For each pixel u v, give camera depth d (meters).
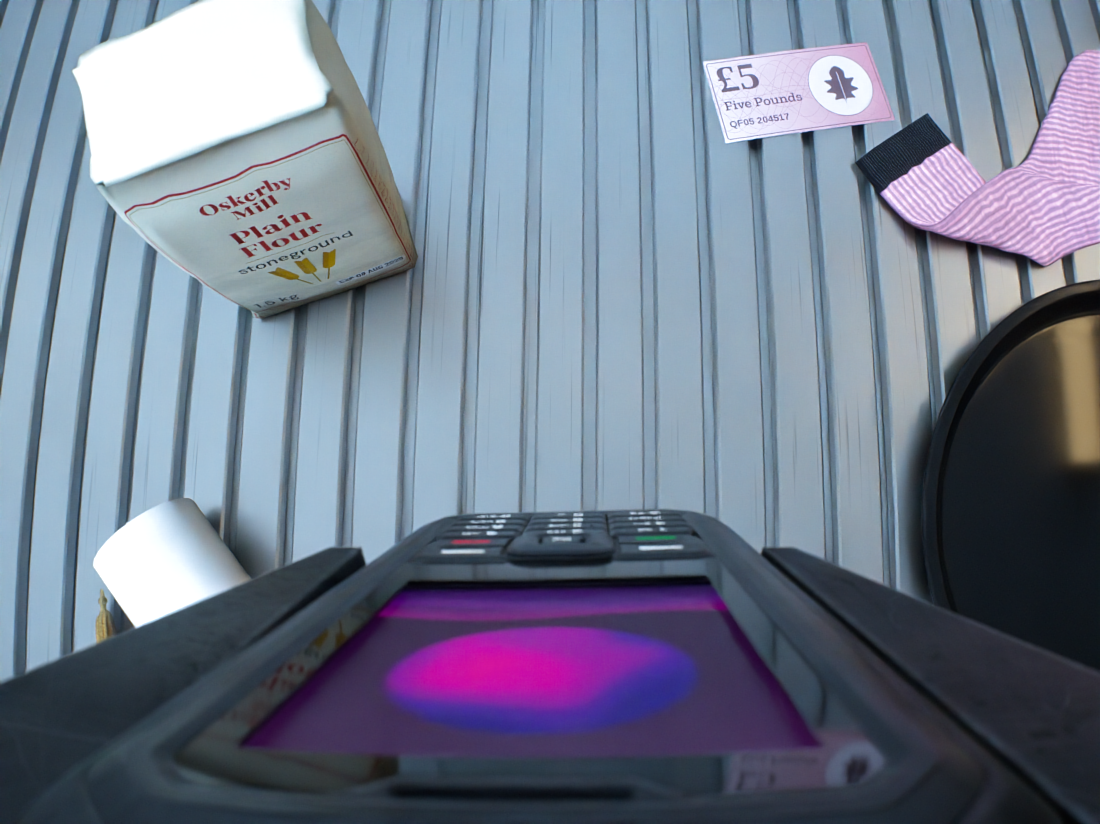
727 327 0.476
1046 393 0.467
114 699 0.058
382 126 0.500
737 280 0.481
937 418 0.475
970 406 0.466
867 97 0.503
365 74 0.507
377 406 0.468
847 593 0.092
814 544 0.452
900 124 0.500
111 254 0.486
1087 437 0.462
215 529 0.455
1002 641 0.072
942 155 0.490
